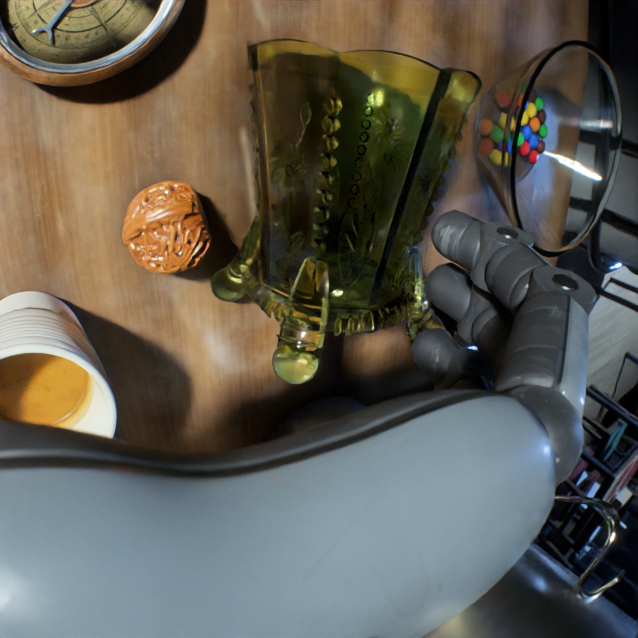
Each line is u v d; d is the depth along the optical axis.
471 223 0.128
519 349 0.082
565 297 0.092
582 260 2.326
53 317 0.165
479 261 0.125
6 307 0.166
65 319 0.171
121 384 0.233
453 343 0.154
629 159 0.668
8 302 0.171
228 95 0.195
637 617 2.667
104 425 0.171
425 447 0.051
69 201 0.181
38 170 0.167
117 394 0.234
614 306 2.909
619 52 0.586
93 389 0.180
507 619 0.160
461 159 0.281
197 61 0.180
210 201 0.215
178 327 0.236
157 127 0.186
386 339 0.319
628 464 2.397
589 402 3.511
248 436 0.296
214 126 0.199
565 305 0.090
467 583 0.051
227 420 0.281
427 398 0.059
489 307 0.134
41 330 0.150
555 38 0.276
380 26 0.212
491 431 0.055
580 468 2.651
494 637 0.155
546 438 0.059
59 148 0.168
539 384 0.071
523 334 0.085
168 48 0.171
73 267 0.194
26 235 0.177
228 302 0.245
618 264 0.882
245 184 0.220
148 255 0.180
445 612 0.055
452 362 0.146
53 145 0.166
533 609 0.161
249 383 0.276
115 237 0.199
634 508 3.734
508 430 0.056
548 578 0.177
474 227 0.126
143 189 0.196
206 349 0.251
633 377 4.145
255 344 0.266
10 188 0.164
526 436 0.057
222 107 0.196
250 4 0.178
